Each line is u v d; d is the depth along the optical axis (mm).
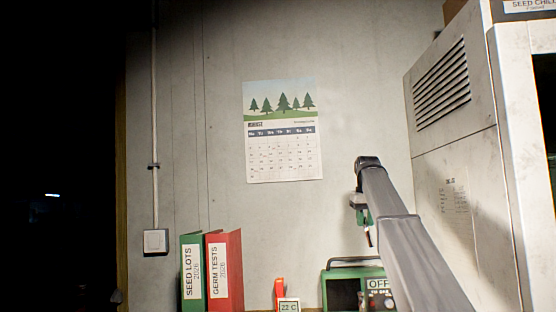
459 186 1017
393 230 703
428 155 1237
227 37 1530
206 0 1556
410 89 1371
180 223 1452
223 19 1540
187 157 1481
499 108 807
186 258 1088
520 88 784
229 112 1491
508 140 782
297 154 1444
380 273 1239
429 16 1481
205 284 1097
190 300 1074
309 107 1463
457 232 1046
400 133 1434
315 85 1472
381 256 742
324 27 1506
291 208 1429
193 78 1519
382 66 1470
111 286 6809
